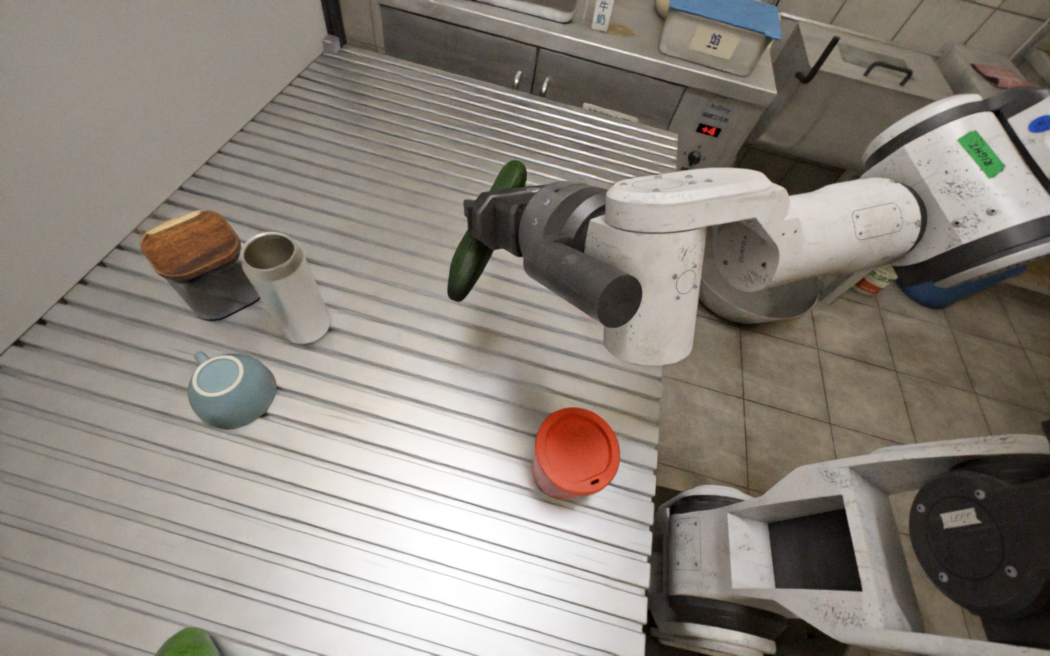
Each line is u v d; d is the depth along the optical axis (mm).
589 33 1078
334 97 959
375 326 659
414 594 485
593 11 1150
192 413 557
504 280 751
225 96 798
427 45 1158
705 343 1603
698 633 556
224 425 541
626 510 563
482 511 551
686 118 1151
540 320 705
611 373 670
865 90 1195
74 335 591
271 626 453
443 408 606
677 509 648
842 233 311
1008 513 320
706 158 1225
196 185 763
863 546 403
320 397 590
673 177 298
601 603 504
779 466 1381
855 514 419
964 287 1713
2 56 487
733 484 1330
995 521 327
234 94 816
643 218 264
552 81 1155
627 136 1020
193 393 518
